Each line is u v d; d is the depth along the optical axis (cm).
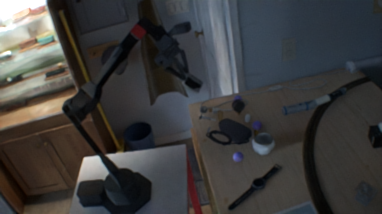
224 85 184.4
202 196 228.9
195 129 129.3
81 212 109.4
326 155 104.5
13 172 225.9
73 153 226.4
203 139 123.5
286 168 103.8
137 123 265.7
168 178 117.9
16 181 241.7
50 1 164.1
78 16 196.5
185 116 272.9
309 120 120.9
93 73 233.7
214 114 135.2
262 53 136.0
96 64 229.9
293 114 126.1
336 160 101.6
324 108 124.7
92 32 214.8
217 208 102.4
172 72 94.2
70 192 251.6
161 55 88.5
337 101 127.6
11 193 226.9
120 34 220.2
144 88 249.8
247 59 136.4
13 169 224.1
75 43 207.1
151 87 235.2
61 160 228.2
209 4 168.6
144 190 113.5
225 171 108.0
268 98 138.0
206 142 121.8
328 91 134.5
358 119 115.8
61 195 249.9
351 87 133.2
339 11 129.3
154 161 126.6
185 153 127.6
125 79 242.1
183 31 88.9
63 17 175.3
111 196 106.9
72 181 241.8
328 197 90.1
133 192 108.2
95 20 200.9
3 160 217.1
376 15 133.3
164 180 117.3
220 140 121.4
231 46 134.5
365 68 142.7
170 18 220.4
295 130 118.2
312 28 132.6
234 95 143.4
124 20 205.6
